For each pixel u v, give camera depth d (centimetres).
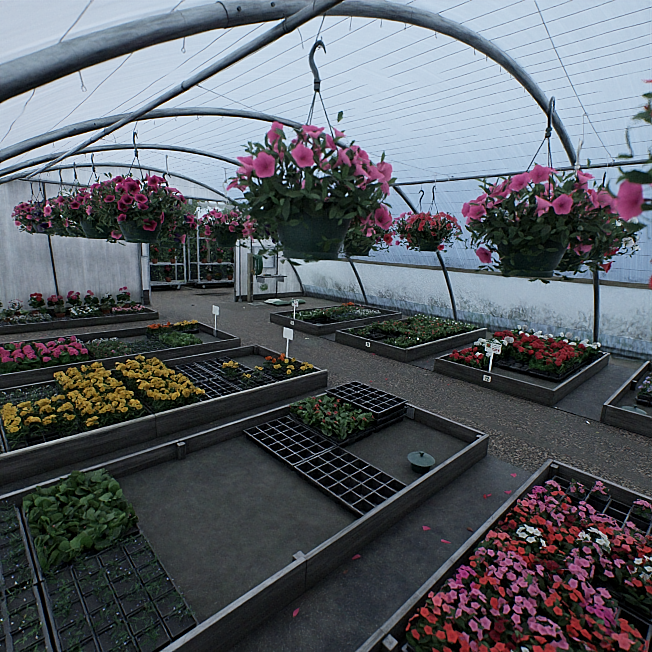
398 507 188.0
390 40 205.2
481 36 203.4
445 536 182.3
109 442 238.1
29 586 135.8
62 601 125.5
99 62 96.0
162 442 253.6
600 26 195.7
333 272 821.1
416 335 501.7
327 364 430.2
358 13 146.9
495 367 430.3
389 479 211.2
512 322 590.9
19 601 130.7
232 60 147.0
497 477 231.0
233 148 490.9
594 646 115.9
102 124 265.5
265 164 99.5
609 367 463.6
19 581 138.1
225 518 181.8
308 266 870.2
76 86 146.9
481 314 622.3
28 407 250.2
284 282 903.5
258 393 309.4
